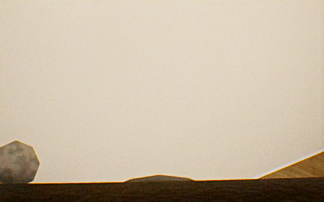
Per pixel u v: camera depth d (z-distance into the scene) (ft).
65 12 0.642
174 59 0.665
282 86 0.689
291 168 0.795
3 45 0.633
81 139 0.652
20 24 0.635
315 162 0.800
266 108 0.687
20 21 0.634
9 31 0.633
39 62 0.640
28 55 0.638
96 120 0.654
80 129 0.651
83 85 0.649
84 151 0.653
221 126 0.679
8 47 0.634
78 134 0.651
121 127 0.659
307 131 0.697
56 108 0.645
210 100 0.675
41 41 0.639
